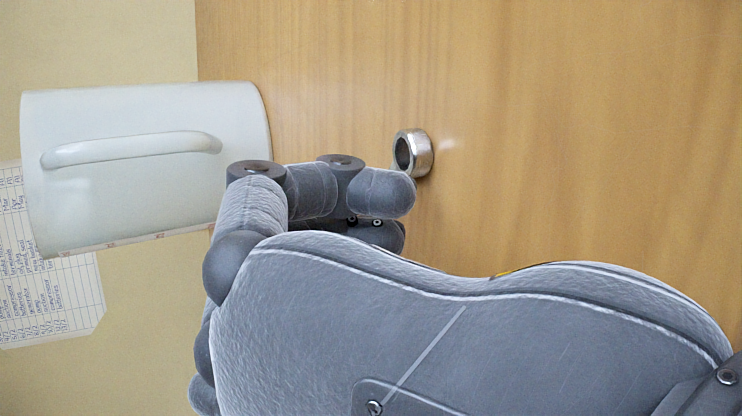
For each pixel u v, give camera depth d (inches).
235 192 6.34
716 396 3.13
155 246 26.70
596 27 5.24
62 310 25.82
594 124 5.47
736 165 4.11
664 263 4.90
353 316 4.41
